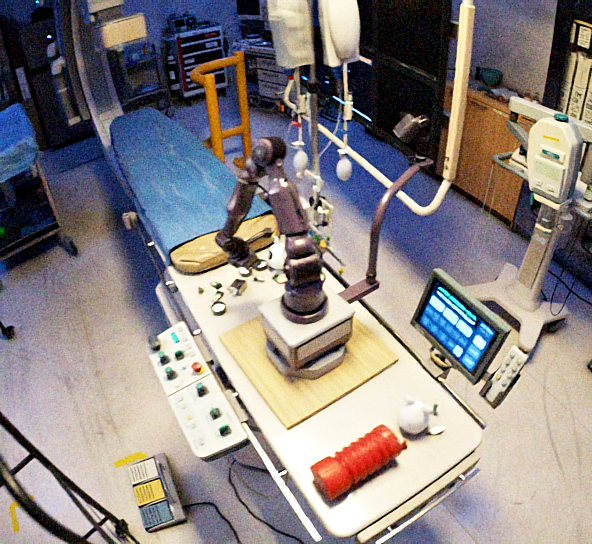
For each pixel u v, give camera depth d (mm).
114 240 3169
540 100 2765
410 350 1328
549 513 1510
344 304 1190
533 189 1568
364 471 944
